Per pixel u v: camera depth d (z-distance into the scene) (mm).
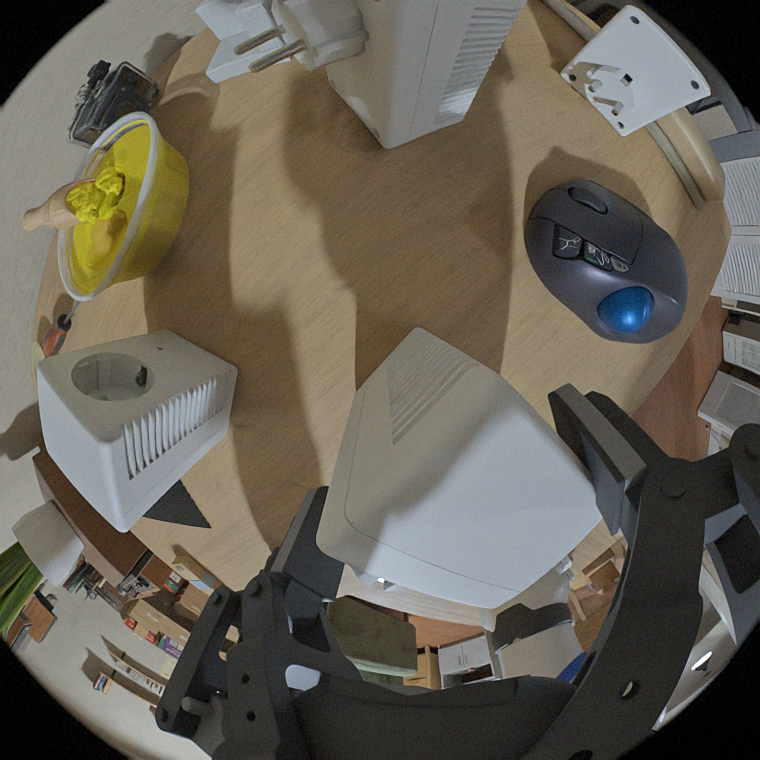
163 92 77
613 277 80
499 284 120
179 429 94
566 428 55
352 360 134
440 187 107
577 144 88
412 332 120
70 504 211
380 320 128
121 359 85
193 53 64
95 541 217
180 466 98
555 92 76
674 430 1012
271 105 93
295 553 61
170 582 1415
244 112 93
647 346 121
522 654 155
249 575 204
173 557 217
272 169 107
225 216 114
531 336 126
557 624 169
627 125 63
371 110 78
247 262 122
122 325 134
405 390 68
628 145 78
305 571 60
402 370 87
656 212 91
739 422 515
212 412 119
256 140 101
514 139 94
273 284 125
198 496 173
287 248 119
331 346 133
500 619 222
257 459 156
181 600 1327
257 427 149
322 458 152
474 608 362
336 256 120
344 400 141
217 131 97
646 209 93
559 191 88
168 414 84
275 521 172
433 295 123
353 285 124
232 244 119
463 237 114
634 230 73
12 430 142
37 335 142
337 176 108
